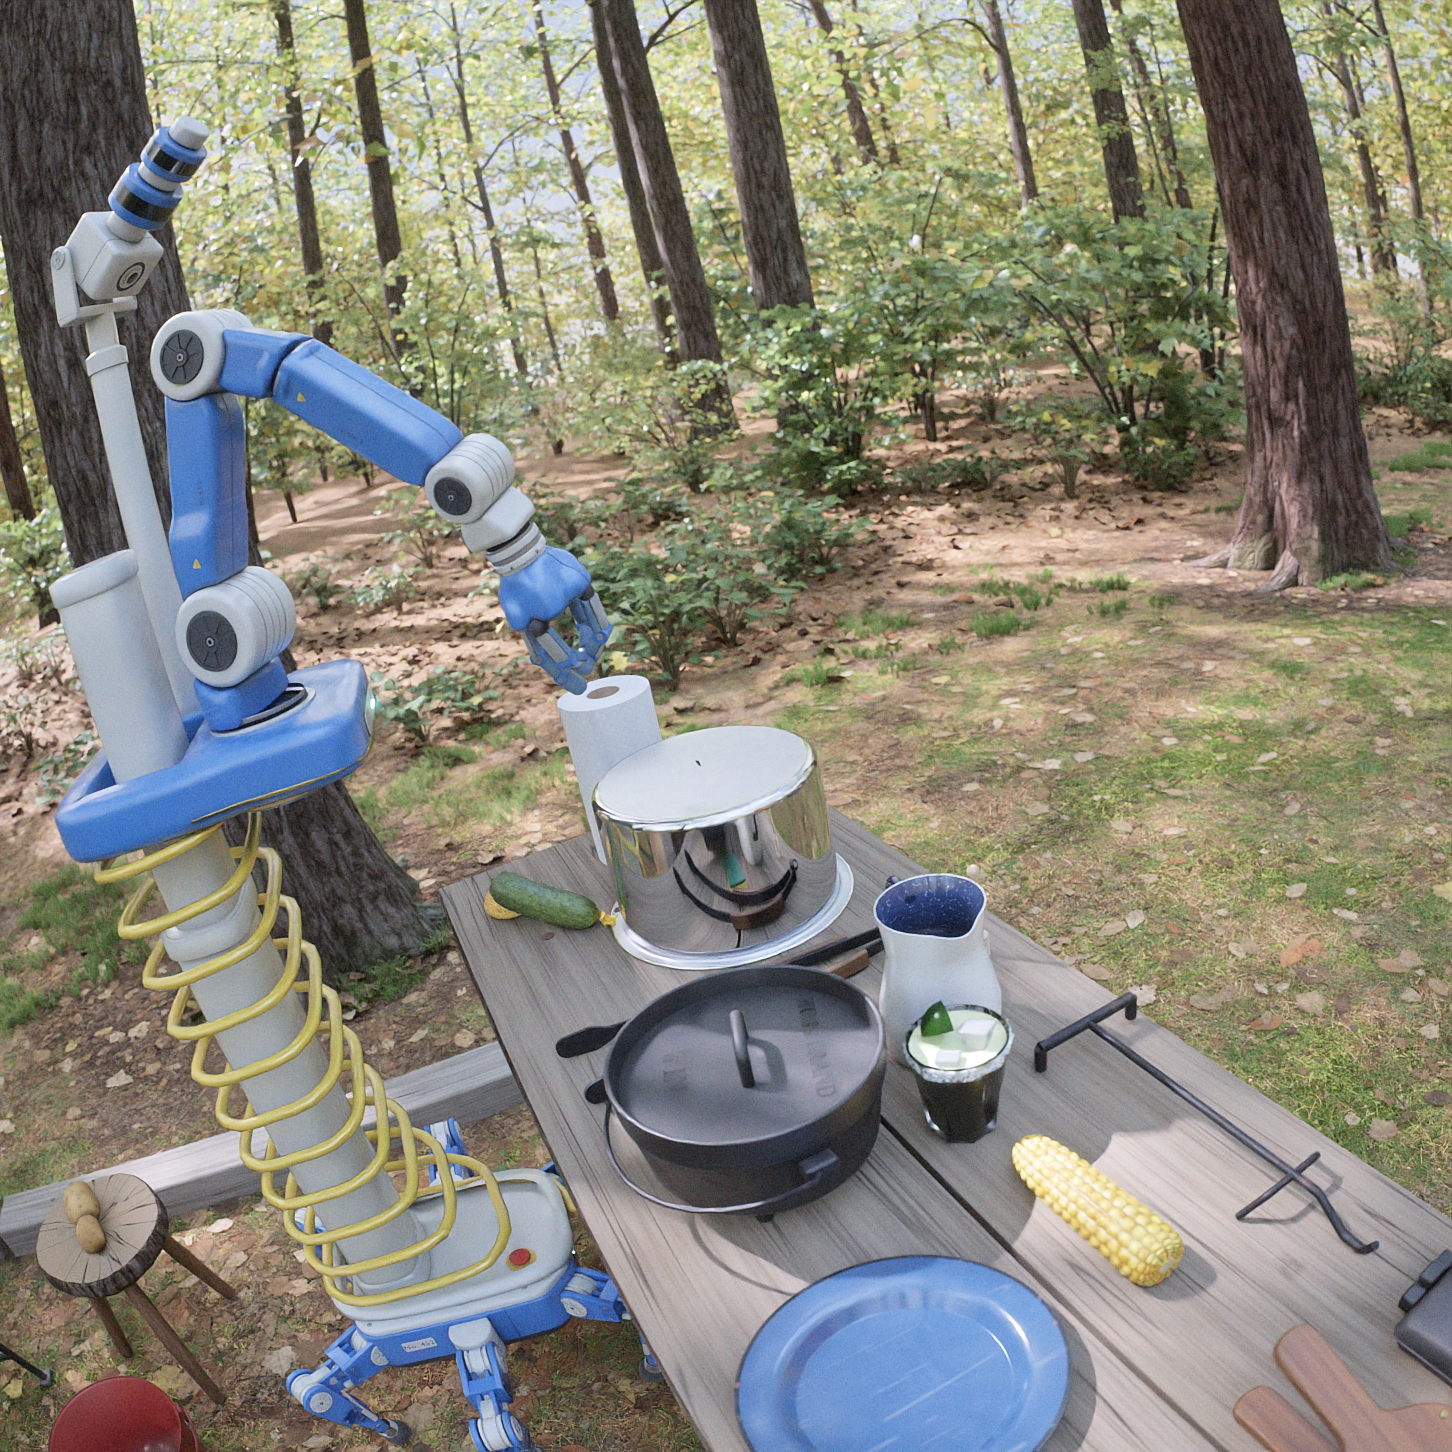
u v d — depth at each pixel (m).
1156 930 2.304
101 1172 1.904
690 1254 0.774
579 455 13.985
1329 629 3.813
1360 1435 0.404
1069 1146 0.804
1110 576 4.882
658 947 1.195
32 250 1.863
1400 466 6.396
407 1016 2.547
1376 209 24.556
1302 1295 0.590
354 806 2.978
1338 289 3.983
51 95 1.713
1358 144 23.883
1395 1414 0.408
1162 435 7.365
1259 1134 0.752
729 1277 0.745
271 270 20.436
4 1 1.540
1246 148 3.723
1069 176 28.180
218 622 1.011
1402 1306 0.532
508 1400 1.208
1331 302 3.953
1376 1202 0.642
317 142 12.455
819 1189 0.756
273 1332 1.567
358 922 2.736
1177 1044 0.884
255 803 1.029
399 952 2.790
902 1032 0.921
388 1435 1.300
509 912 1.331
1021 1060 0.919
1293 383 4.155
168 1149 2.107
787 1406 0.610
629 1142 0.915
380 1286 1.316
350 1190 1.195
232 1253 1.771
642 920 1.193
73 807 0.966
